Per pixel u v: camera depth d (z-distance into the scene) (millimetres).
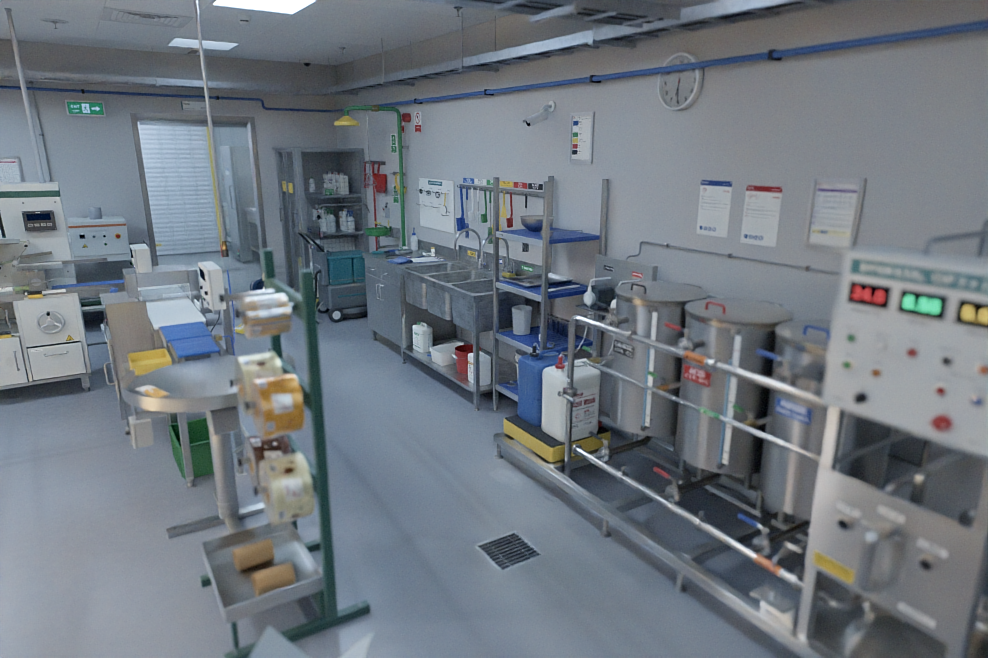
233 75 7563
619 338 3550
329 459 4203
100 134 7159
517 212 5248
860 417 2587
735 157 3466
